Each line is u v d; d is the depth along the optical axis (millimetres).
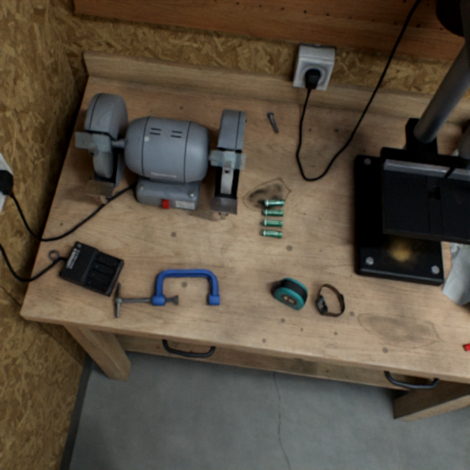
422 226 895
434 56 1065
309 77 1108
